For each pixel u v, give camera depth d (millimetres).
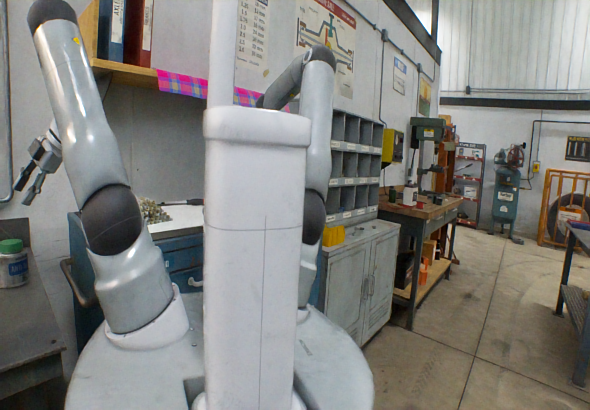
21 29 948
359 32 2745
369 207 2596
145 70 1054
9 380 493
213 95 551
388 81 3340
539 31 6511
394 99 3519
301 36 2128
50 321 622
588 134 6020
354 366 520
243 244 355
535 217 6823
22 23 948
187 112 1531
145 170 1394
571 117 6210
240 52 1740
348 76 2667
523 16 6709
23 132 991
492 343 2548
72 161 459
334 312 1874
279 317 389
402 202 3023
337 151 2188
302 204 394
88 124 475
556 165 6464
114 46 967
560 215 5900
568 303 2569
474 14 7475
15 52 944
